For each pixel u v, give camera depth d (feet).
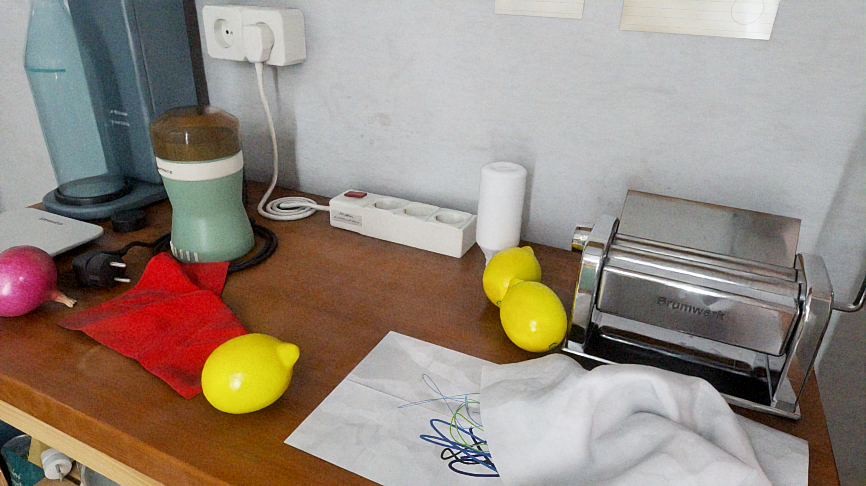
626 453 1.296
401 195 2.742
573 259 2.373
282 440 1.416
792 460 1.364
